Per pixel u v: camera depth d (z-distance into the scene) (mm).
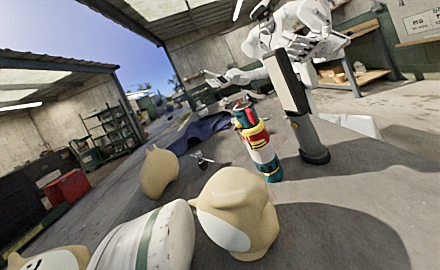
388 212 148
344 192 183
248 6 3275
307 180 219
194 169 381
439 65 1264
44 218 1719
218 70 3678
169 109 8610
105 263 153
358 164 210
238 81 800
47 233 1576
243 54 3700
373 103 1378
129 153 3470
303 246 150
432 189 151
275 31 707
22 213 1593
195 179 337
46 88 2913
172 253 150
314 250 144
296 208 188
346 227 151
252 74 839
